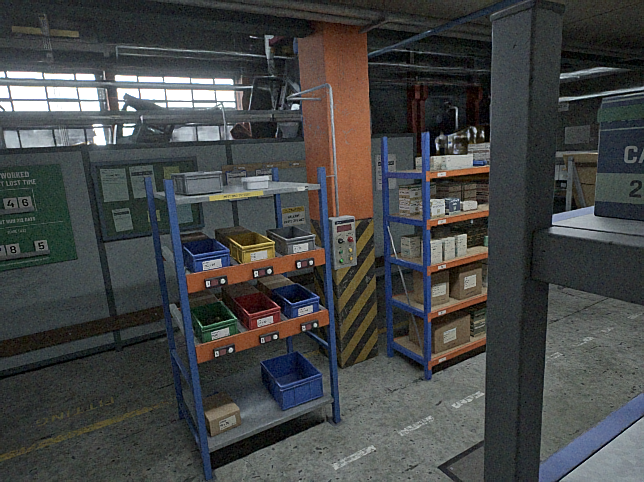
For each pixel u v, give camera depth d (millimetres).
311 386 2724
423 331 3432
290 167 4740
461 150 13767
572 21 3706
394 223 5681
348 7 2699
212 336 2285
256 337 2395
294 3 2512
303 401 2713
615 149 376
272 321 2464
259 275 2319
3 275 3534
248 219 4591
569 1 3160
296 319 2516
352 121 3196
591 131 7065
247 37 21104
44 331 3734
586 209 449
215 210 4388
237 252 2378
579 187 4925
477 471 2314
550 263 349
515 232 364
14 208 3465
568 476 470
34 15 16649
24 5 2238
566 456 501
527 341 380
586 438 529
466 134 13494
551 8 328
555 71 344
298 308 2542
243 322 2503
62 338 3799
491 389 415
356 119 3212
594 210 401
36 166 3528
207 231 4376
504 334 391
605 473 471
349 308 3444
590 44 4137
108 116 4156
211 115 4669
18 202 3501
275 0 2448
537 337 388
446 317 3445
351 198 3295
